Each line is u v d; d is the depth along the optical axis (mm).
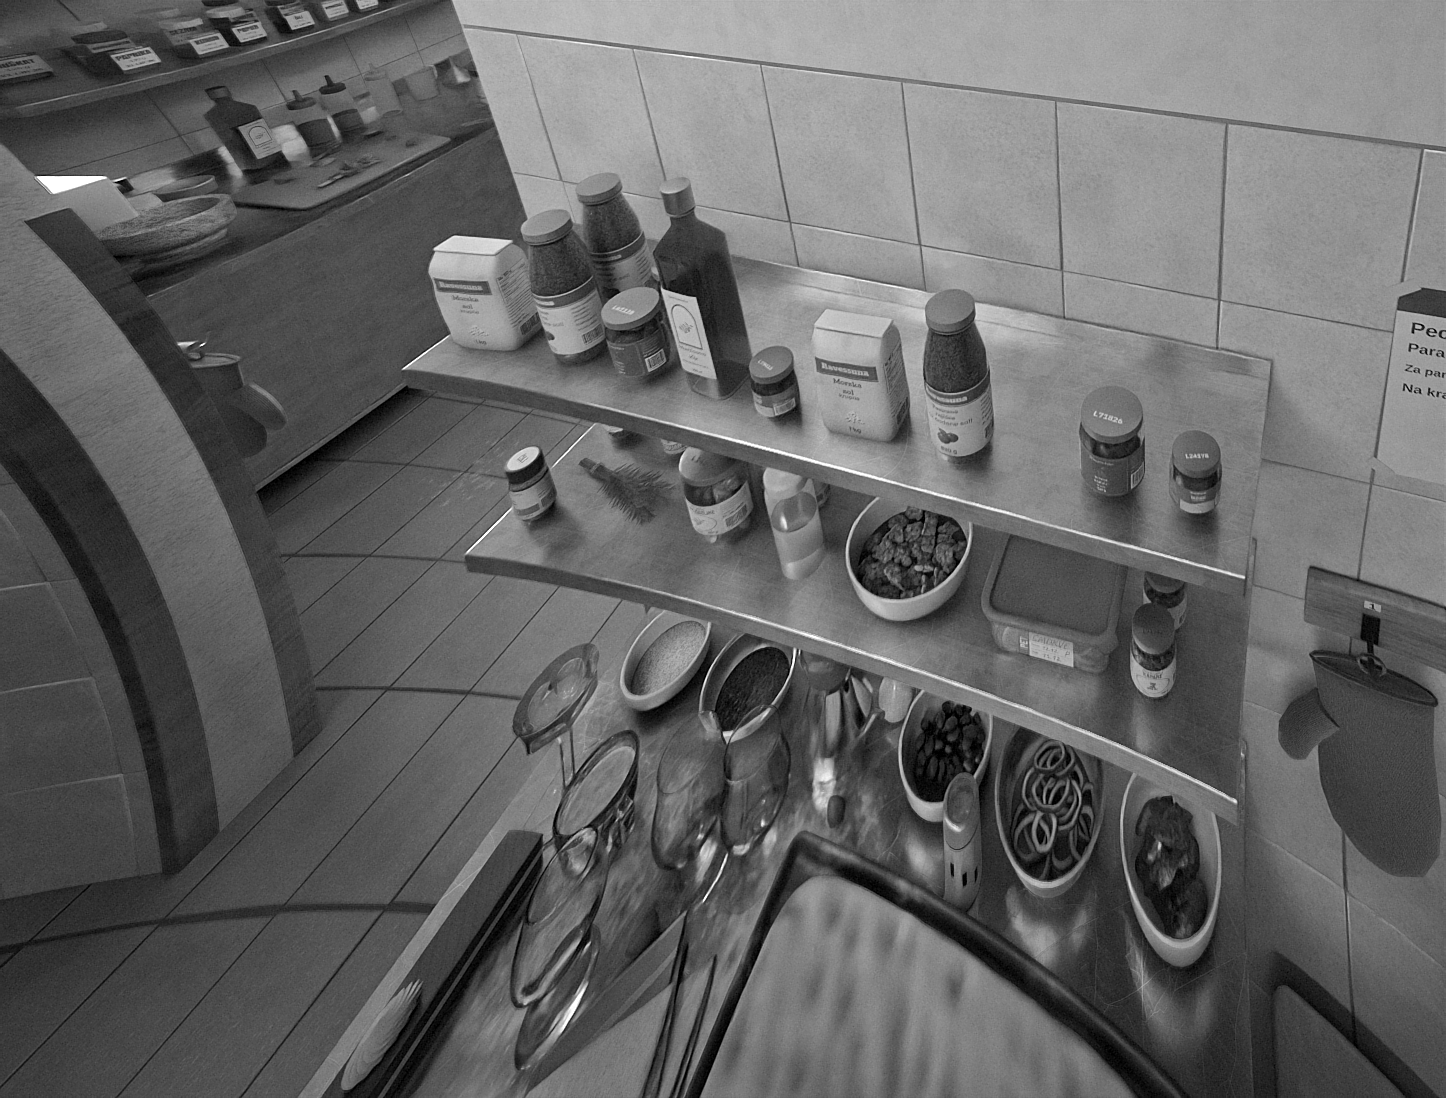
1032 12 985
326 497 2973
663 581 1213
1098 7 958
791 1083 1236
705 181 1251
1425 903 1365
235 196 2922
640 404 1073
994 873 1327
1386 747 1194
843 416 1006
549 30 1221
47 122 2891
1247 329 1075
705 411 1060
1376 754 1204
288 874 2293
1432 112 896
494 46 1266
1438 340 999
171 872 2361
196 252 2712
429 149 3112
